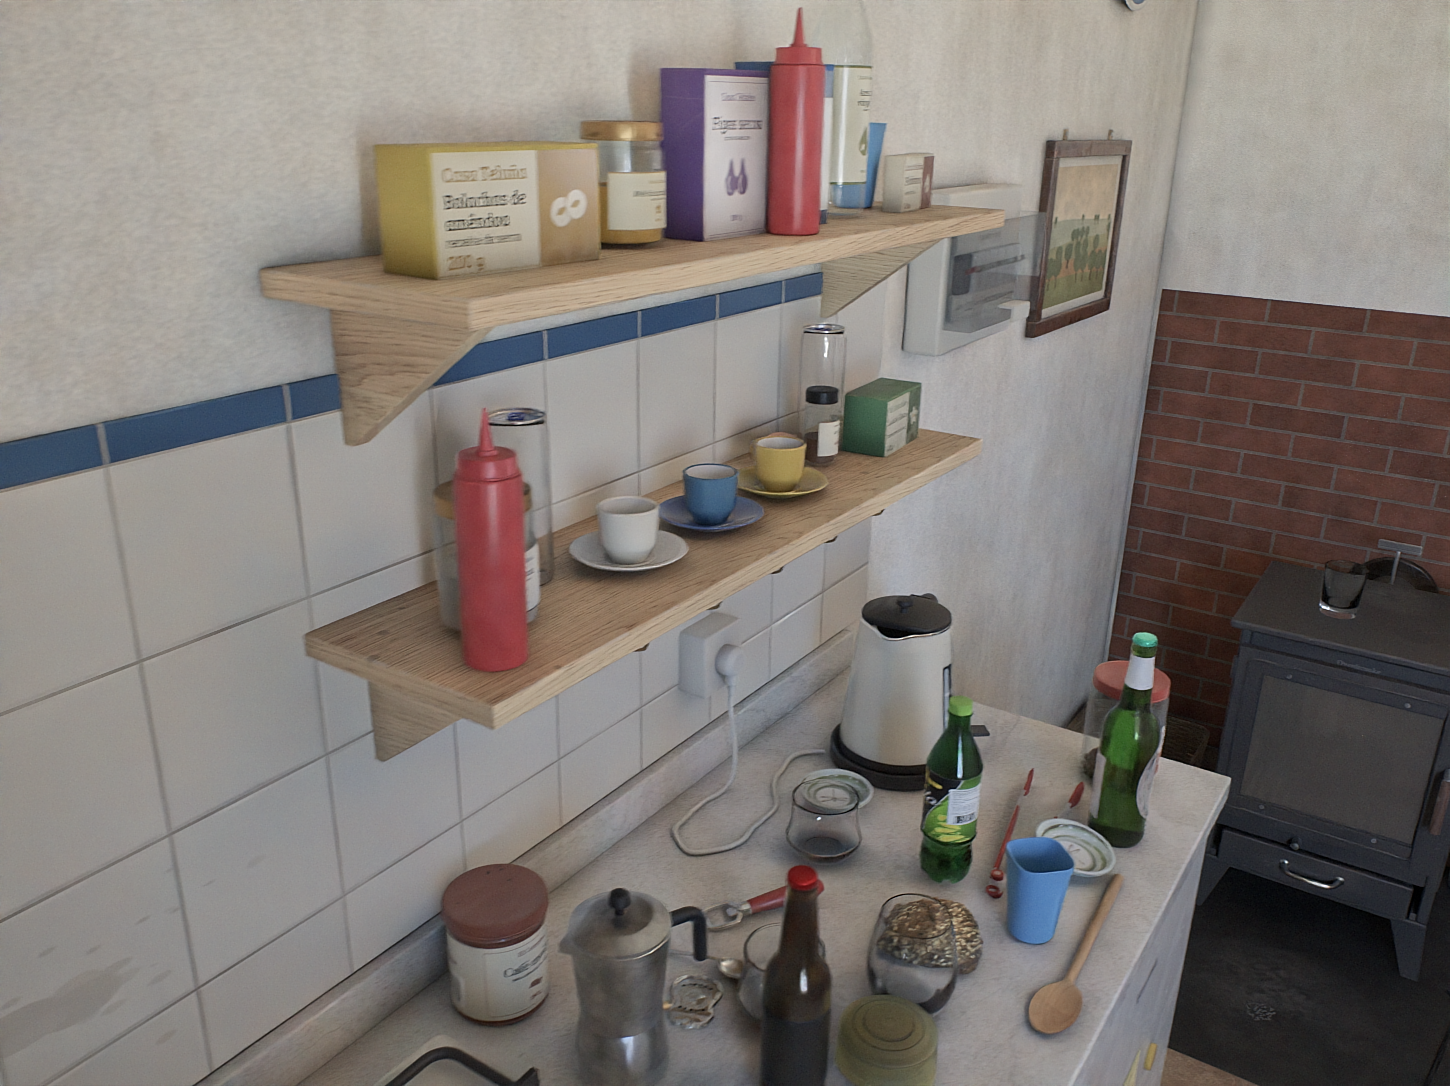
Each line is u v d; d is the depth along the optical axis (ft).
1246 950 8.703
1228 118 9.384
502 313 2.660
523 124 3.586
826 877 4.572
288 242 3.001
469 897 3.792
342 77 3.029
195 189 2.766
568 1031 3.796
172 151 2.701
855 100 4.278
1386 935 8.891
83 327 2.619
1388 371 9.272
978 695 8.380
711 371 4.689
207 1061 3.327
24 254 2.485
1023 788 5.193
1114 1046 4.374
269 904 3.393
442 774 3.884
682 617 3.555
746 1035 3.794
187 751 3.057
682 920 3.580
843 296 5.222
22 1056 2.855
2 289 2.463
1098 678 5.101
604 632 3.333
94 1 2.493
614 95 3.895
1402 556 9.597
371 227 3.203
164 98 2.660
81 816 2.850
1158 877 4.613
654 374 4.381
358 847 3.638
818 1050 3.438
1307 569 9.167
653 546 3.781
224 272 2.872
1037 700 9.677
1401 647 7.869
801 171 3.791
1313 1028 7.978
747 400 4.958
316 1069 3.617
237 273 2.901
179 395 2.843
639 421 4.366
